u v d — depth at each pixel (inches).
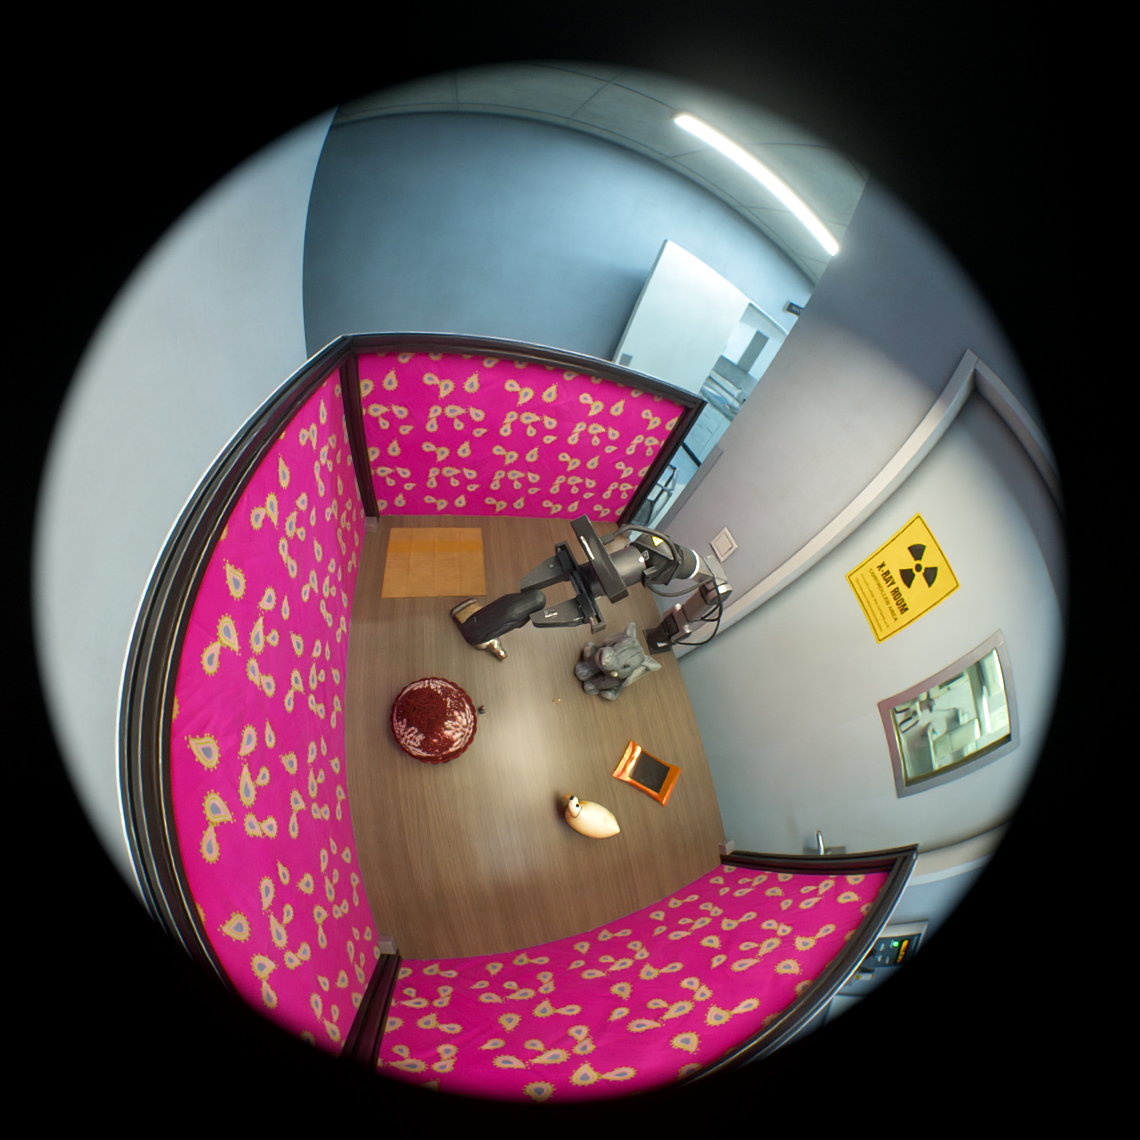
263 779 9.08
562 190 29.45
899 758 13.18
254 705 10.25
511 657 31.97
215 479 7.23
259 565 12.11
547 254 44.65
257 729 9.98
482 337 21.38
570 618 16.43
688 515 41.21
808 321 17.06
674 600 44.99
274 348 11.09
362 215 24.05
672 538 44.91
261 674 11.49
